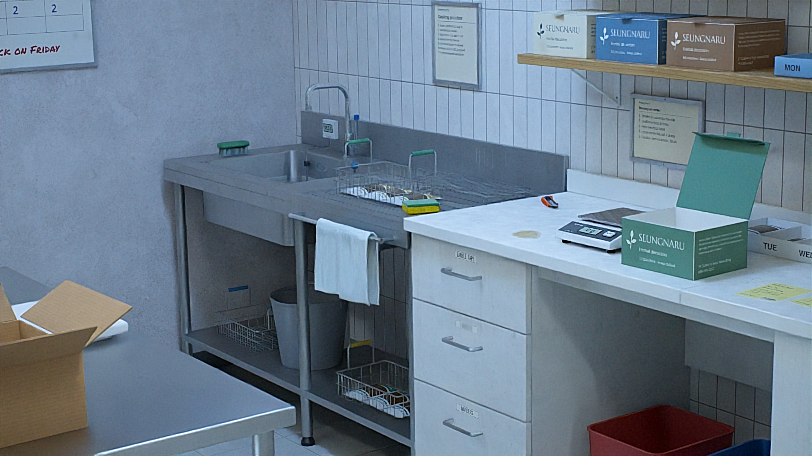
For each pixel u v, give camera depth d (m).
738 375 3.918
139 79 5.258
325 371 4.923
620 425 3.811
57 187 5.135
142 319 5.416
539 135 4.502
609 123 4.240
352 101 5.336
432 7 4.839
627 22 3.802
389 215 4.230
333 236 4.288
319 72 5.494
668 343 4.027
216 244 5.555
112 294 5.327
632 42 3.797
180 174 5.187
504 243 3.702
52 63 5.044
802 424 2.999
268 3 5.527
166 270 5.444
